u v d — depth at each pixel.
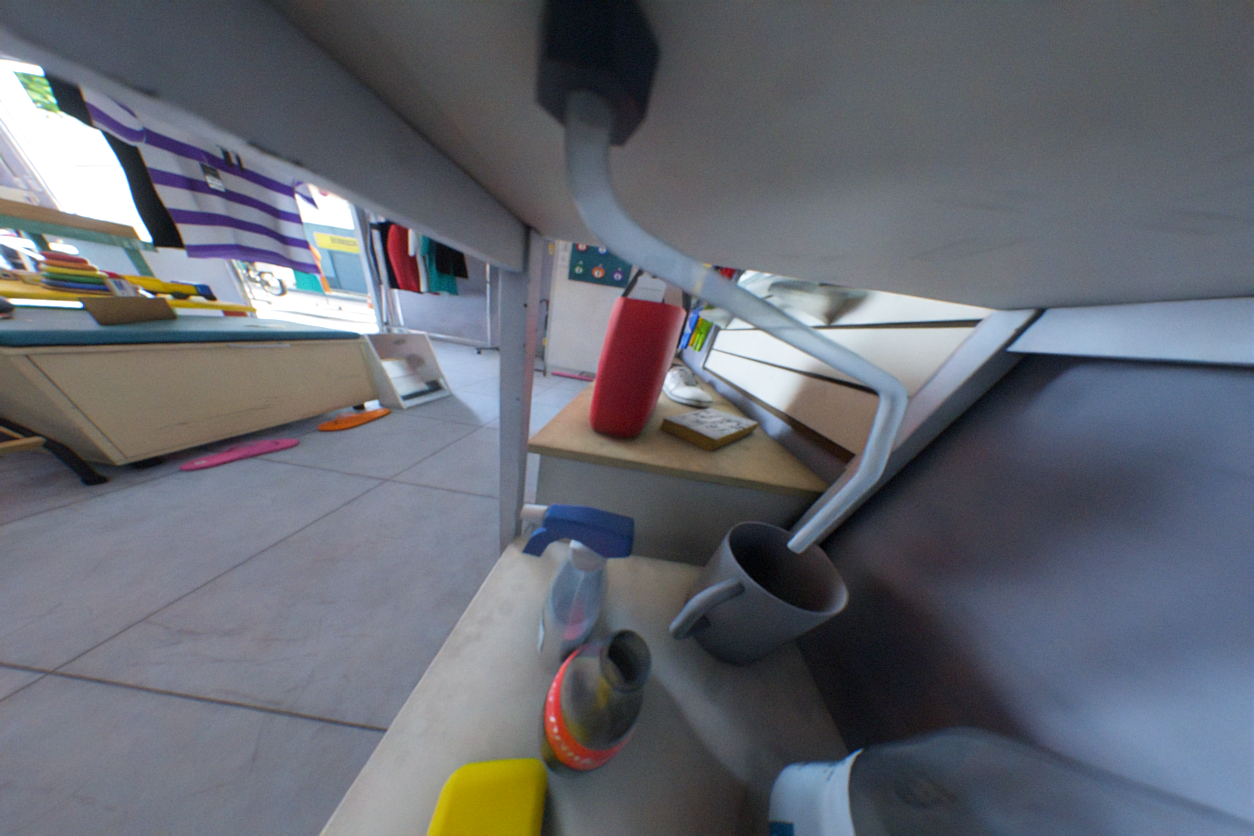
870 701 0.240
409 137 0.096
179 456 0.692
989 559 0.195
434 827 0.148
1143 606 0.138
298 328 0.857
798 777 0.160
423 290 2.502
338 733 0.307
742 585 0.219
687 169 0.096
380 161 0.090
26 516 0.486
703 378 1.141
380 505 0.639
